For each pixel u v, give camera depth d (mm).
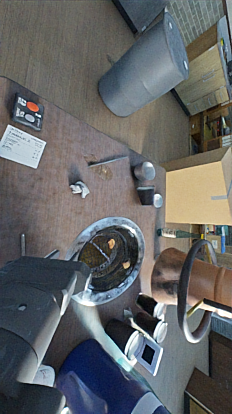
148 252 698
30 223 341
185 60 1205
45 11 1093
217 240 2838
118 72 1224
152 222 736
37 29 1046
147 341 521
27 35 996
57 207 388
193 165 1361
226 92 2697
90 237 466
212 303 247
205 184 1365
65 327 390
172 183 1544
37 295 131
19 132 331
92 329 451
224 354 3588
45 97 1066
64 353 385
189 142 3418
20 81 954
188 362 2820
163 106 2500
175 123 2861
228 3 1839
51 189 379
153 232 739
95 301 461
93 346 408
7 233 309
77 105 1260
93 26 1431
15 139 326
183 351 2670
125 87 1273
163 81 1179
